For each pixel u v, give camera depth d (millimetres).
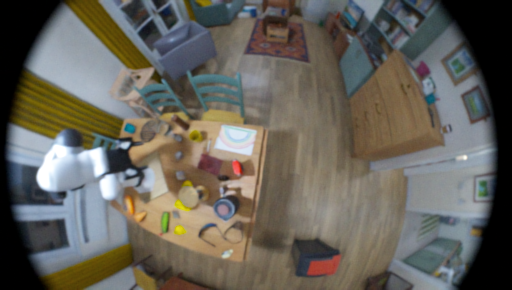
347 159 1477
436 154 422
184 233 709
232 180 756
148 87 793
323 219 1370
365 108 1160
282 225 1388
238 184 751
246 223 711
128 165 311
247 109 1637
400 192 1320
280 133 1567
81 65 426
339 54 1588
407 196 1277
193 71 1814
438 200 602
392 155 956
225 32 2000
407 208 1206
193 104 1692
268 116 1610
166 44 1246
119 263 945
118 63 924
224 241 695
